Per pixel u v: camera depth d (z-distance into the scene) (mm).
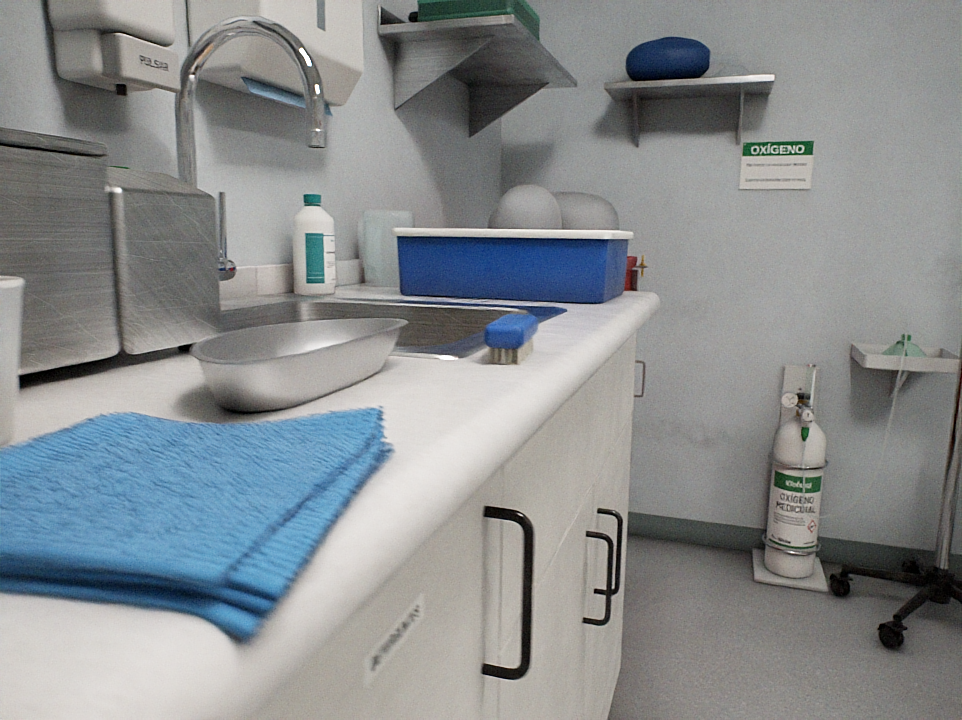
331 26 1128
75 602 207
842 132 2095
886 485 2206
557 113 2341
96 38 798
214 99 1079
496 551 575
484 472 397
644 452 2426
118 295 548
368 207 1560
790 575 2144
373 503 292
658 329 2347
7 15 767
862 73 2056
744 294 2248
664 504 2432
